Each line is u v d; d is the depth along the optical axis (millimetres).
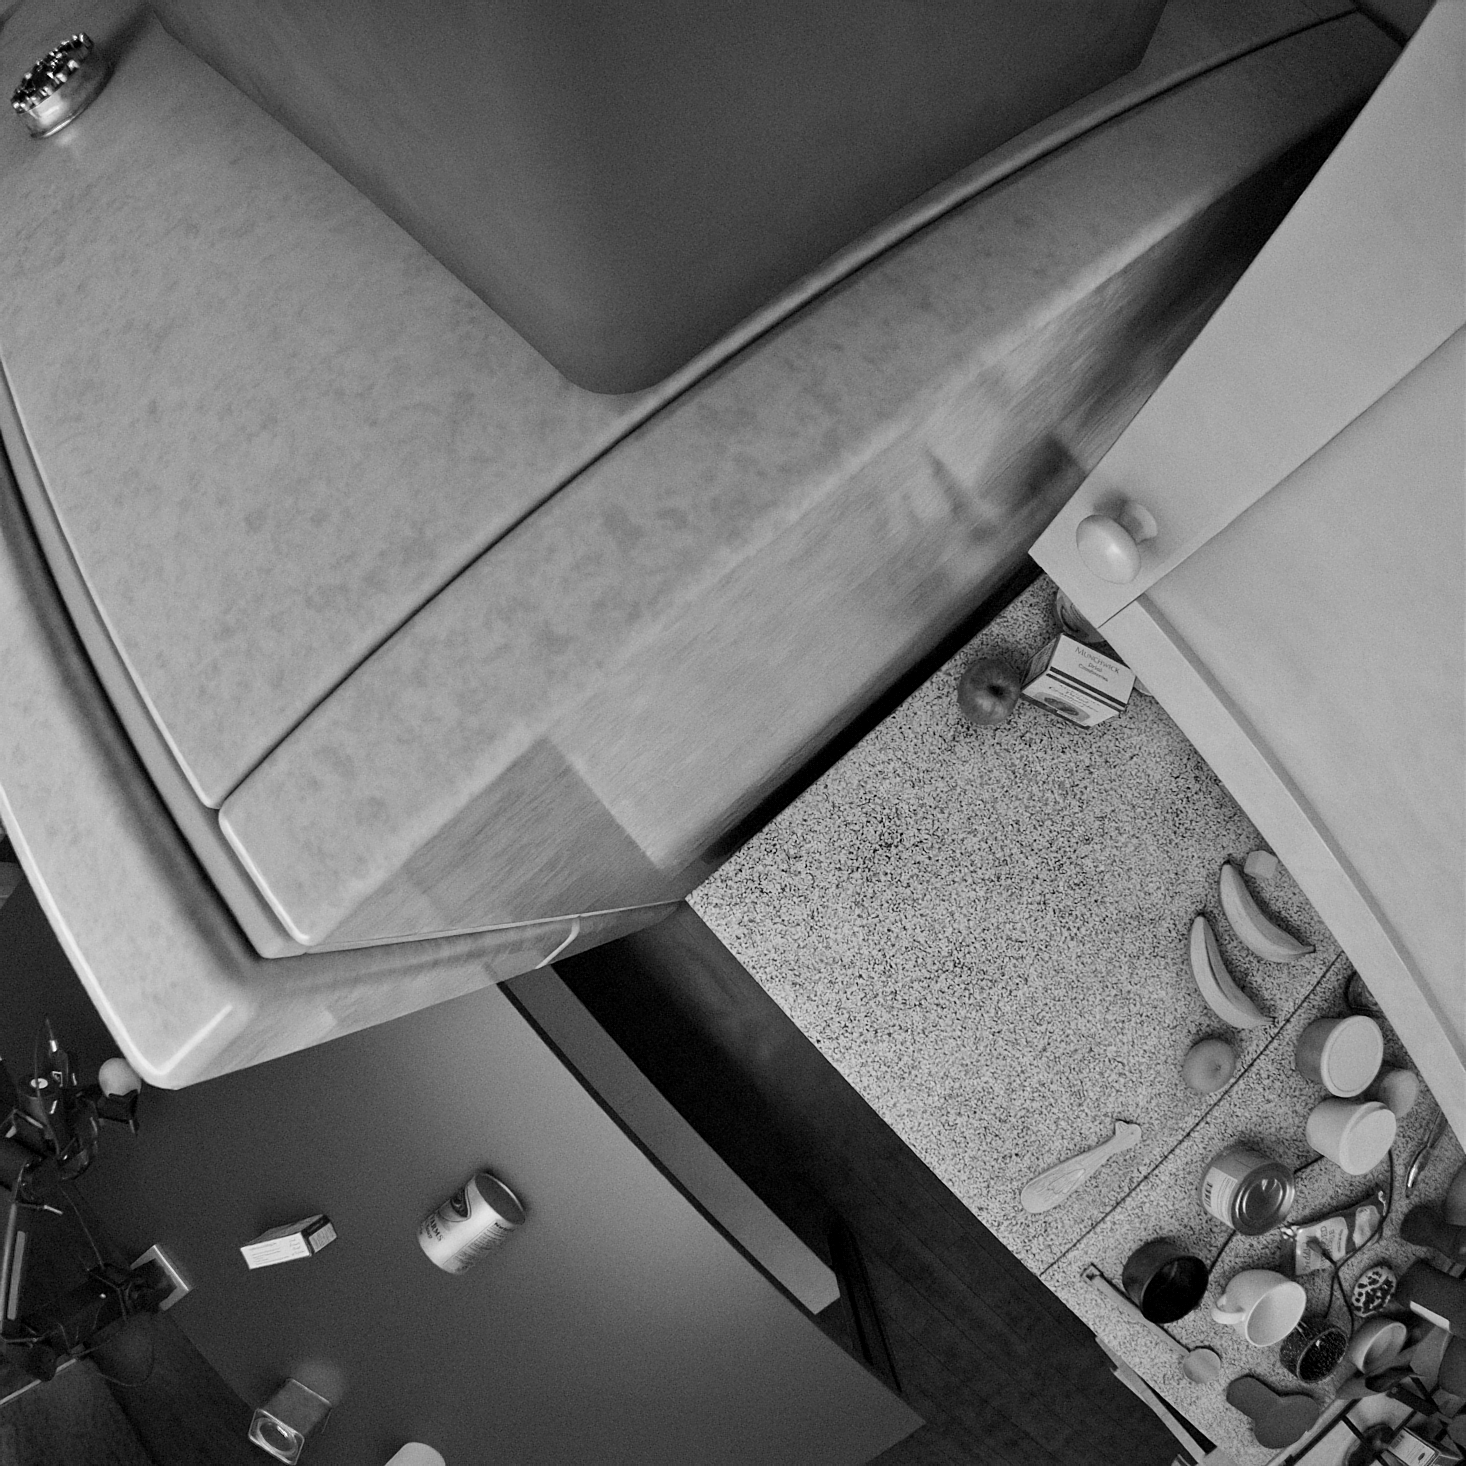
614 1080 1606
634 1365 1003
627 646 220
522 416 227
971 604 927
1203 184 243
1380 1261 903
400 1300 1011
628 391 221
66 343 235
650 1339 1009
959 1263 1768
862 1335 1270
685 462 225
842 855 991
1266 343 264
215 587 221
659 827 531
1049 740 1010
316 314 233
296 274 236
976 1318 1746
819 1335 1011
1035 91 218
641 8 109
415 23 111
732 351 233
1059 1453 1677
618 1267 1025
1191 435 336
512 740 216
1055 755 1007
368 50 134
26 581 226
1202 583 414
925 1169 1803
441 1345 1002
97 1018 1060
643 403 228
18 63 274
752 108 151
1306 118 252
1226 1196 860
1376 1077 929
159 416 229
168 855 217
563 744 239
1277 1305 858
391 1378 990
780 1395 996
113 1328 1687
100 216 244
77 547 223
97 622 230
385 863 212
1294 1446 855
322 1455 961
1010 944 977
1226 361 288
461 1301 1013
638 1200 1039
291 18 146
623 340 197
